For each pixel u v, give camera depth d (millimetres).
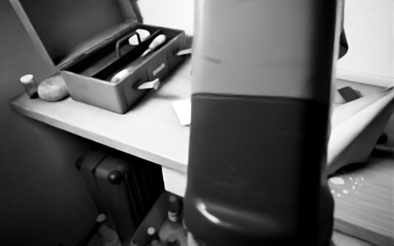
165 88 854
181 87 855
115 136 685
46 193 1064
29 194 992
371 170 568
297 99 125
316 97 124
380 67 797
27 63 863
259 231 133
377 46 769
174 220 1354
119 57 819
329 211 145
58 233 1179
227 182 146
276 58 128
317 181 130
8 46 796
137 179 1167
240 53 137
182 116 712
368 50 785
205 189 153
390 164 579
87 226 1354
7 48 795
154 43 918
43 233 1100
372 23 743
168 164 635
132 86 749
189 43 1045
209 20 143
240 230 135
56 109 788
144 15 1065
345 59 828
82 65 820
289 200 130
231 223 138
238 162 142
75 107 792
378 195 521
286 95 127
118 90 699
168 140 665
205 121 150
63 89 812
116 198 1110
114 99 719
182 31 956
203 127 151
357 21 756
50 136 1015
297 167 128
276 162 132
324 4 119
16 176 926
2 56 788
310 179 128
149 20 1068
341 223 492
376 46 770
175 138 670
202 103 150
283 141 130
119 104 727
